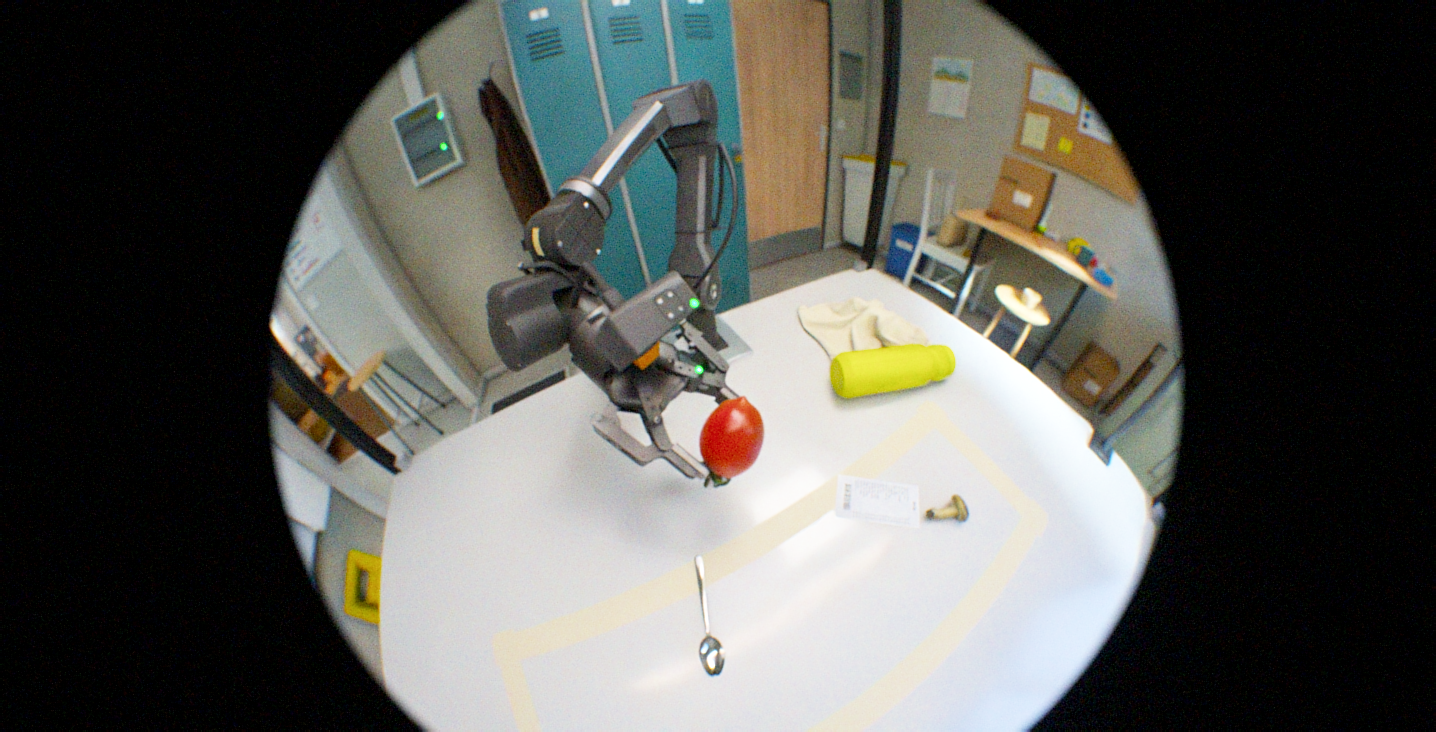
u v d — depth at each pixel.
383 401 1.277
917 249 1.615
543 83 0.621
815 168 1.919
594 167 0.228
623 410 0.250
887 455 0.381
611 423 0.225
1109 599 0.144
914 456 0.374
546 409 0.504
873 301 0.619
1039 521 0.264
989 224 1.045
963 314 1.720
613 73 0.707
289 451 0.260
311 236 0.527
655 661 0.236
